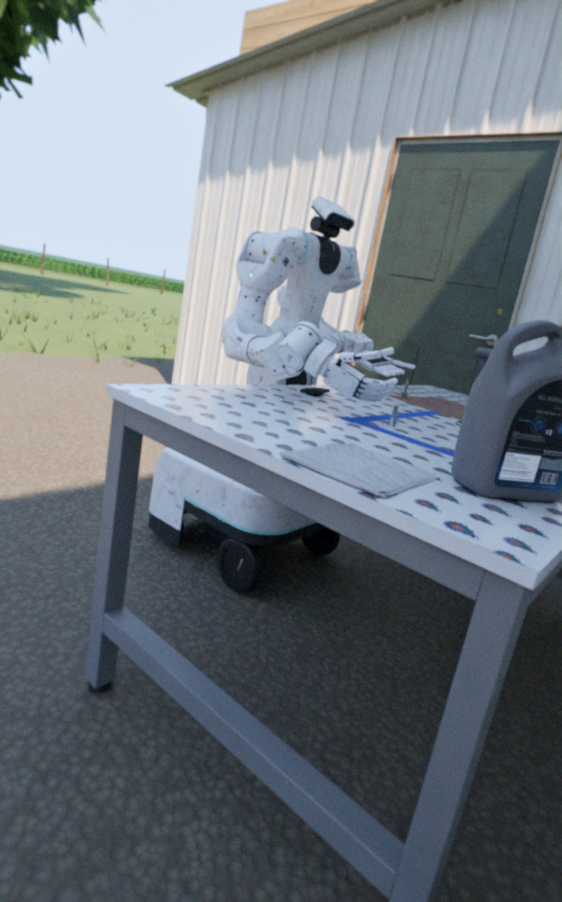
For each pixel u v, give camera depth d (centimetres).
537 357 78.8
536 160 273.4
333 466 79.9
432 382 316.7
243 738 90.6
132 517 114.3
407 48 311.8
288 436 94.0
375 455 91.9
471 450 81.0
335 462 82.2
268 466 81.0
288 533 173.4
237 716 94.9
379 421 124.2
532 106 271.9
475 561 61.9
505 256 286.1
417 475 84.0
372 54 326.3
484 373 80.3
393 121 320.4
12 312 776.2
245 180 395.3
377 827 79.4
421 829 70.2
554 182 267.2
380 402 152.8
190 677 102.0
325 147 352.0
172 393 110.2
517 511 77.2
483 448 78.9
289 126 369.1
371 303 338.9
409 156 316.0
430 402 172.5
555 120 266.4
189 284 444.8
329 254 169.9
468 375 302.9
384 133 325.0
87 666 121.9
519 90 275.8
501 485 79.5
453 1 293.7
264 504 165.1
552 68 265.9
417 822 70.5
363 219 336.2
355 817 80.3
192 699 98.5
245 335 142.8
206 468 176.2
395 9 304.9
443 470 91.8
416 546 67.6
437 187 306.4
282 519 168.8
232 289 413.6
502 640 61.6
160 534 192.2
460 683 65.2
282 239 149.4
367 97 330.1
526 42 272.4
